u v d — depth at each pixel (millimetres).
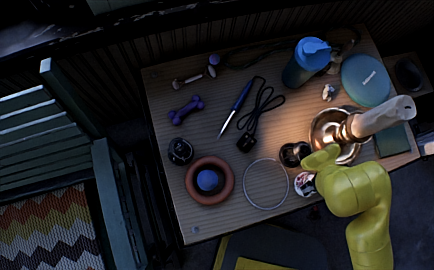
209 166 796
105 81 972
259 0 676
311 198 797
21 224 864
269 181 800
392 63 1371
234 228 759
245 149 795
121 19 603
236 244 1086
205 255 1340
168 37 830
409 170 1544
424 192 1517
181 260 1323
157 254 958
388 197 353
